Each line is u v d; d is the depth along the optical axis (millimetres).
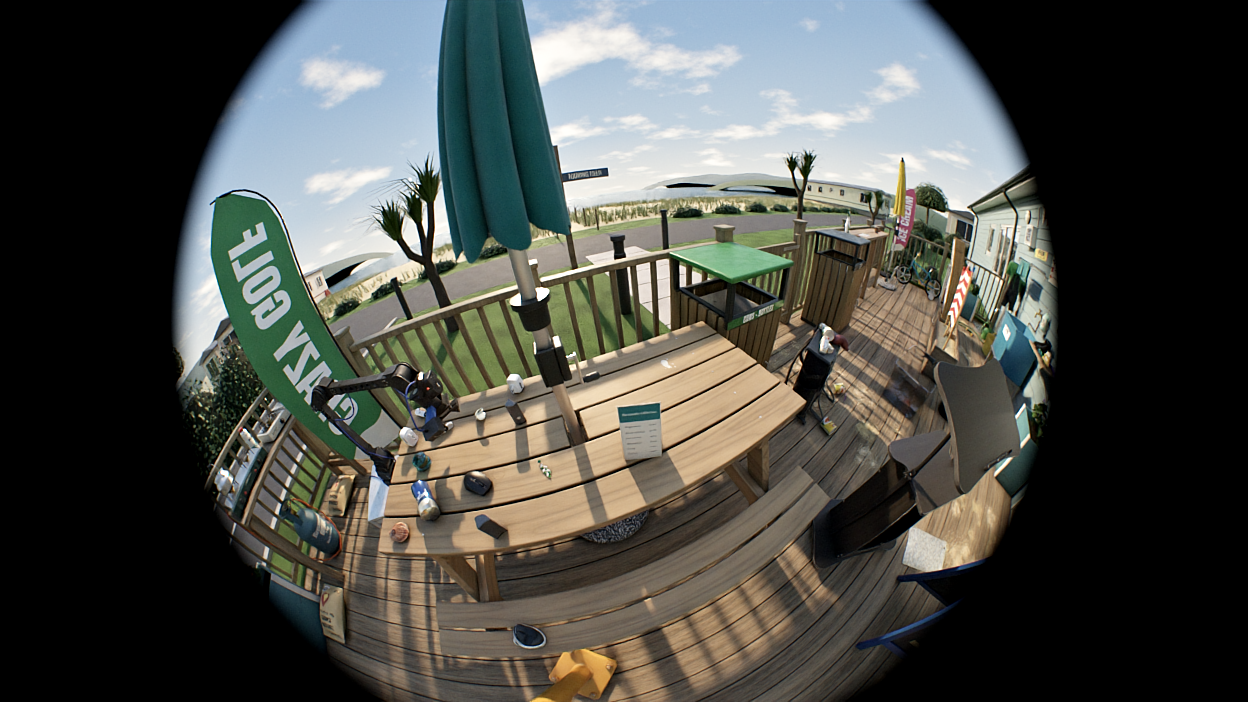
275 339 299
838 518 596
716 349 982
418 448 649
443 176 321
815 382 1170
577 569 771
